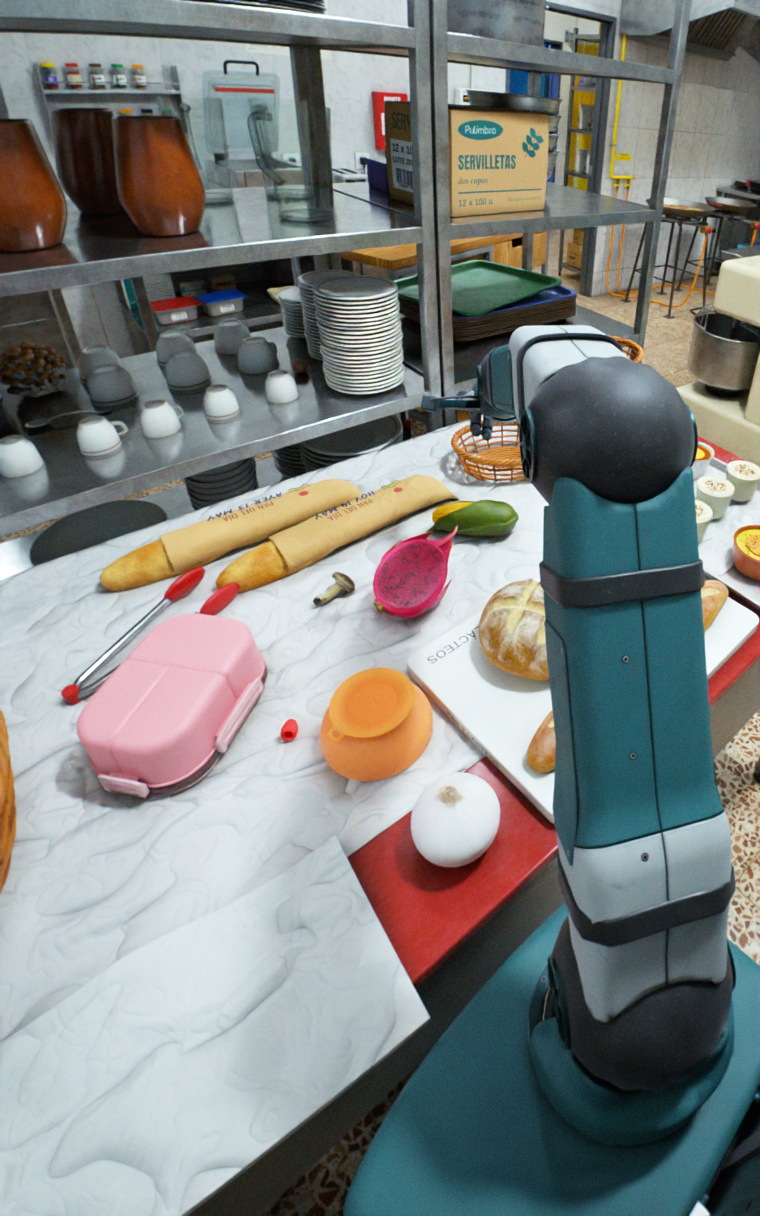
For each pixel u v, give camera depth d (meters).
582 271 5.097
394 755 0.641
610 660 0.307
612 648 0.307
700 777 0.322
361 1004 0.470
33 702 0.658
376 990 0.479
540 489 0.329
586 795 0.308
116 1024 0.429
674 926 0.309
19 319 2.602
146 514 1.129
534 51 1.101
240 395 1.178
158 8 0.695
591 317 1.797
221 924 0.503
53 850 0.533
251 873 0.550
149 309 2.367
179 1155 0.374
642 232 5.278
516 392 0.424
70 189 0.950
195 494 1.213
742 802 1.540
